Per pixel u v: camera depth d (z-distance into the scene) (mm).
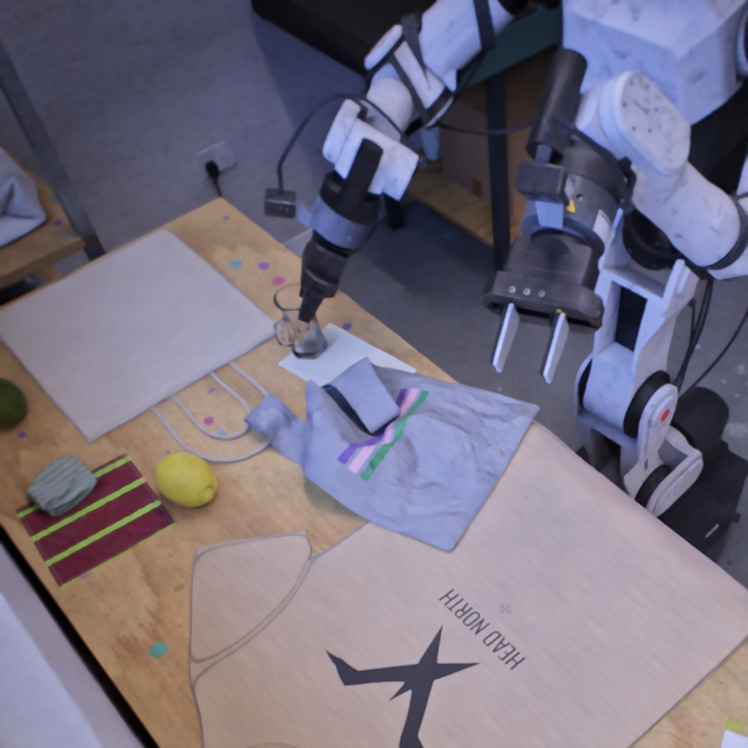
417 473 1246
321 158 2817
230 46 2400
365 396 1277
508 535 1181
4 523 1245
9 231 1574
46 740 609
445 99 1335
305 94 2640
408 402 1319
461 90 1367
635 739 1011
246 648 1104
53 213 1634
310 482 1258
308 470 1205
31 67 2112
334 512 1225
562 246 796
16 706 625
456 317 2804
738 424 2485
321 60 2606
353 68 2125
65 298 1517
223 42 2381
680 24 1037
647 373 1619
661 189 847
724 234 920
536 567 1149
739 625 1078
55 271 2193
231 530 1217
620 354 1623
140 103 2334
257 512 1232
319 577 1161
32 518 1247
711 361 2632
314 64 2599
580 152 785
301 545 1192
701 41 1038
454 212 2749
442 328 2778
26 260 1557
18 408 1330
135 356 1425
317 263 1246
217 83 2439
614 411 1664
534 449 1258
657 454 1909
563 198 736
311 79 2623
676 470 1965
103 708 993
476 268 2937
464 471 1235
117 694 1286
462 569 1154
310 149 2769
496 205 2517
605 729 1018
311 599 1141
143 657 1110
